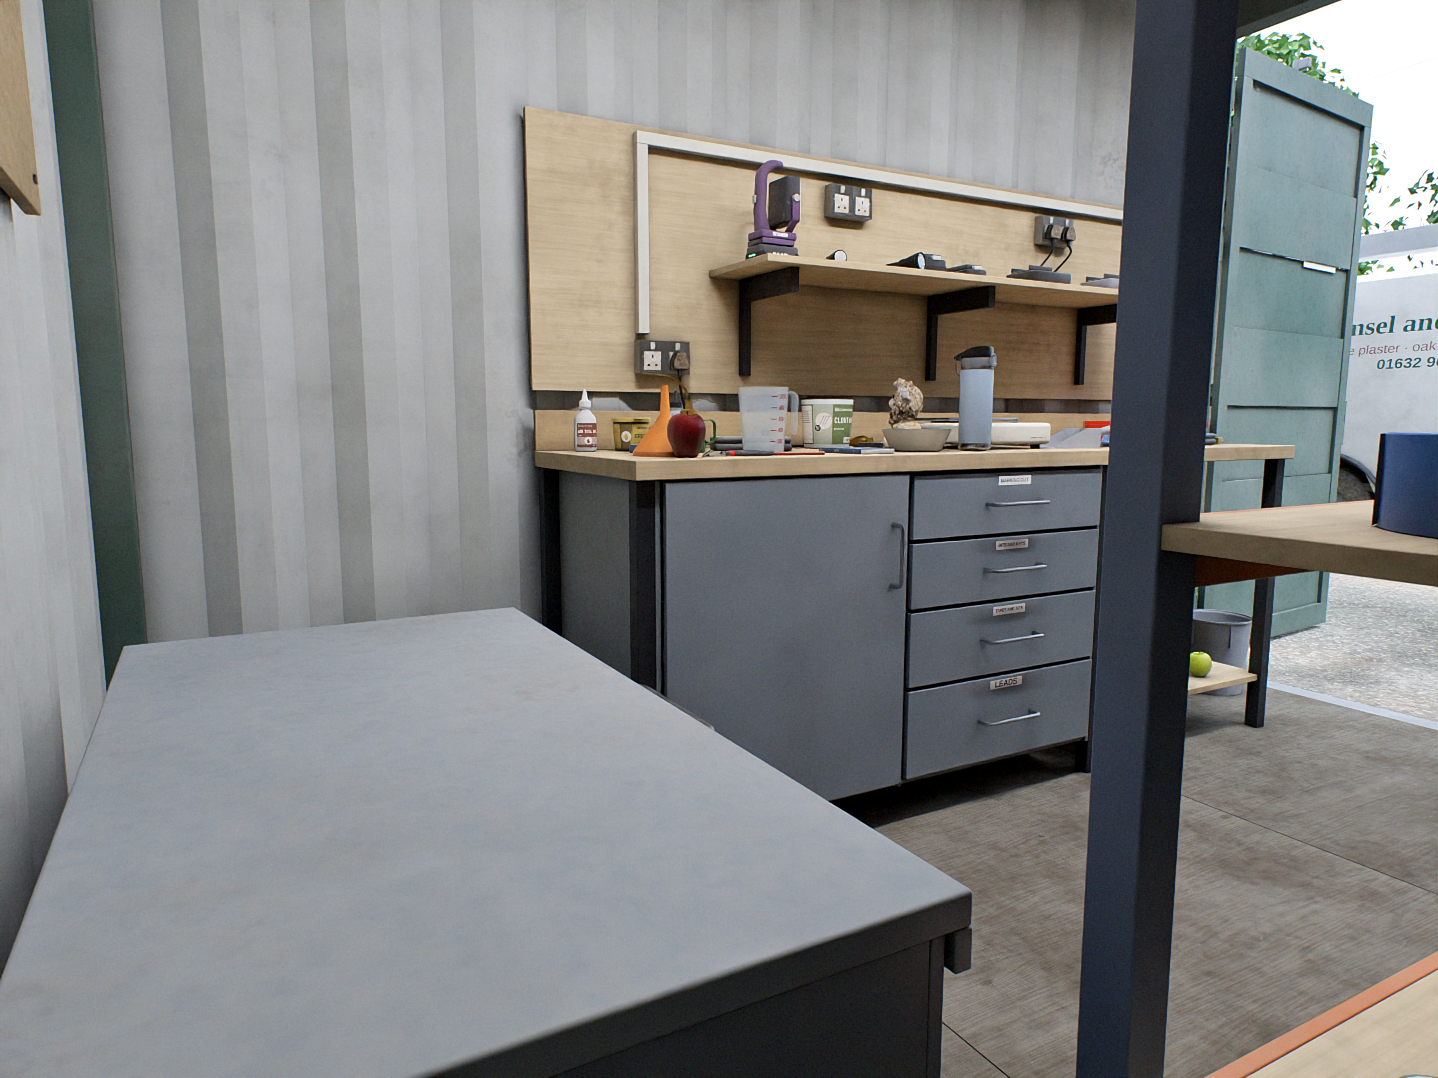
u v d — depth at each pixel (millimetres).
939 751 2232
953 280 2523
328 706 1046
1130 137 500
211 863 678
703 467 1817
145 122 1870
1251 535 457
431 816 757
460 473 2251
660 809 770
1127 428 512
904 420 2418
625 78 2330
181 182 1905
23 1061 472
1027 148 3037
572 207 2265
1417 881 1952
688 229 2423
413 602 2208
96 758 888
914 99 2778
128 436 1859
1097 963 553
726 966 550
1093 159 3186
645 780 832
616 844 707
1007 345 3027
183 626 2003
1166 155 482
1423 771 2561
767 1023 571
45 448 1377
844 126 2660
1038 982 1593
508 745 921
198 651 1295
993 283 2579
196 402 1963
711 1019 550
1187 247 483
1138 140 496
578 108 2270
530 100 2236
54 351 1436
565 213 2258
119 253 1873
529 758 885
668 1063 538
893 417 2409
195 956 561
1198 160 479
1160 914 539
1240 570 576
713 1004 542
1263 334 3738
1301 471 4090
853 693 2075
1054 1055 1412
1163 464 495
